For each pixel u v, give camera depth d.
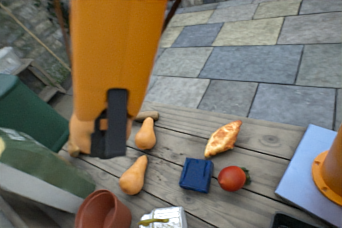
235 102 1.719
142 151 0.641
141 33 0.102
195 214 0.463
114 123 0.127
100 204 0.516
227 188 0.423
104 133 0.160
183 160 0.565
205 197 0.479
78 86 0.117
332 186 0.368
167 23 0.139
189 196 0.494
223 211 0.446
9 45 2.645
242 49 2.140
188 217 0.464
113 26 0.094
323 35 1.844
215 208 0.456
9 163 0.401
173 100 2.017
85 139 0.205
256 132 0.538
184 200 0.493
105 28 0.094
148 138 0.589
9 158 0.403
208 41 2.474
